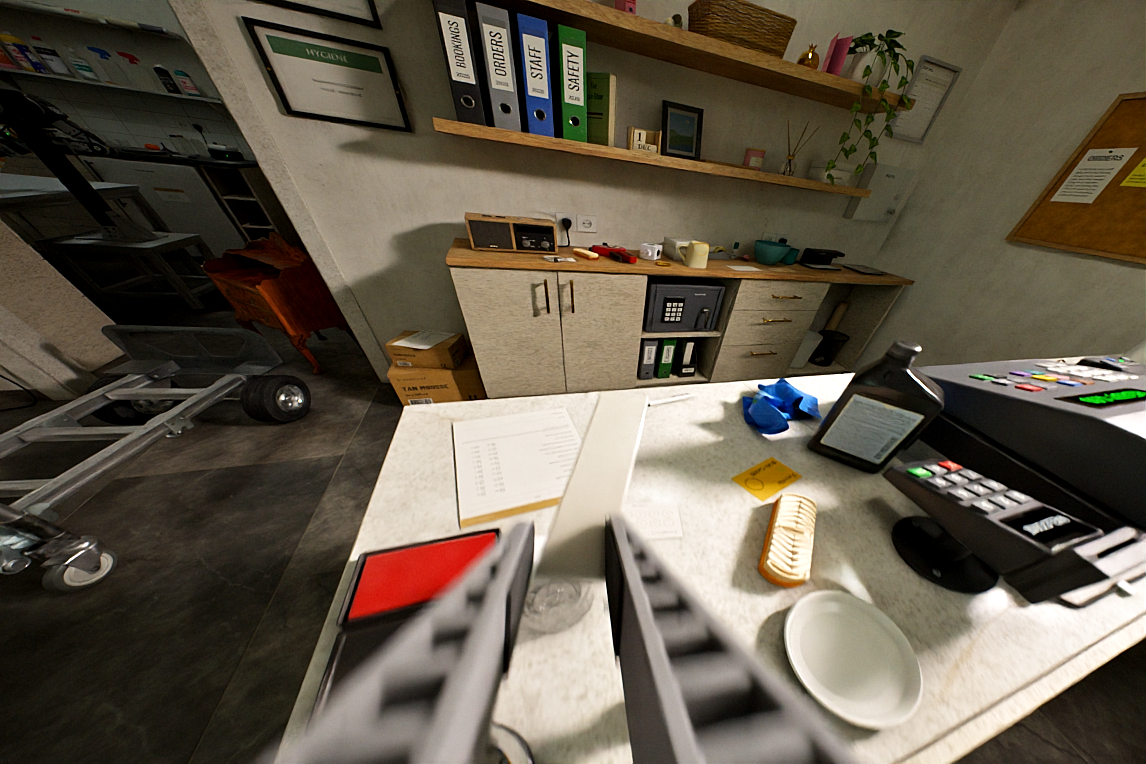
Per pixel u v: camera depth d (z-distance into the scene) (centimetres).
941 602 36.7
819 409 67.0
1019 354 169.8
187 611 92.7
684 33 111.1
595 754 24.1
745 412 61.3
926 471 40.5
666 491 44.9
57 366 145.6
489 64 103.6
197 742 73.8
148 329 132.7
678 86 138.4
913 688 28.6
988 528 33.1
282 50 104.4
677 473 47.9
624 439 13.8
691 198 169.8
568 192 152.7
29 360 138.0
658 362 201.9
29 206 181.8
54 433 106.4
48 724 73.4
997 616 36.1
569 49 106.3
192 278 245.1
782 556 36.3
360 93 114.8
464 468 43.8
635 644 6.1
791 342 211.5
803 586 36.3
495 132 114.2
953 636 33.9
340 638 27.4
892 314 225.4
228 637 89.2
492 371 163.3
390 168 130.2
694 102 143.6
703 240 186.8
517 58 120.2
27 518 82.7
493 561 8.1
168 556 103.4
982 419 48.8
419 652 5.6
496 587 7.0
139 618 90.2
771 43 121.3
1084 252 144.1
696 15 117.4
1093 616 37.5
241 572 102.2
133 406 135.2
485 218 130.7
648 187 160.7
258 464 134.5
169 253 260.0
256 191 288.9
